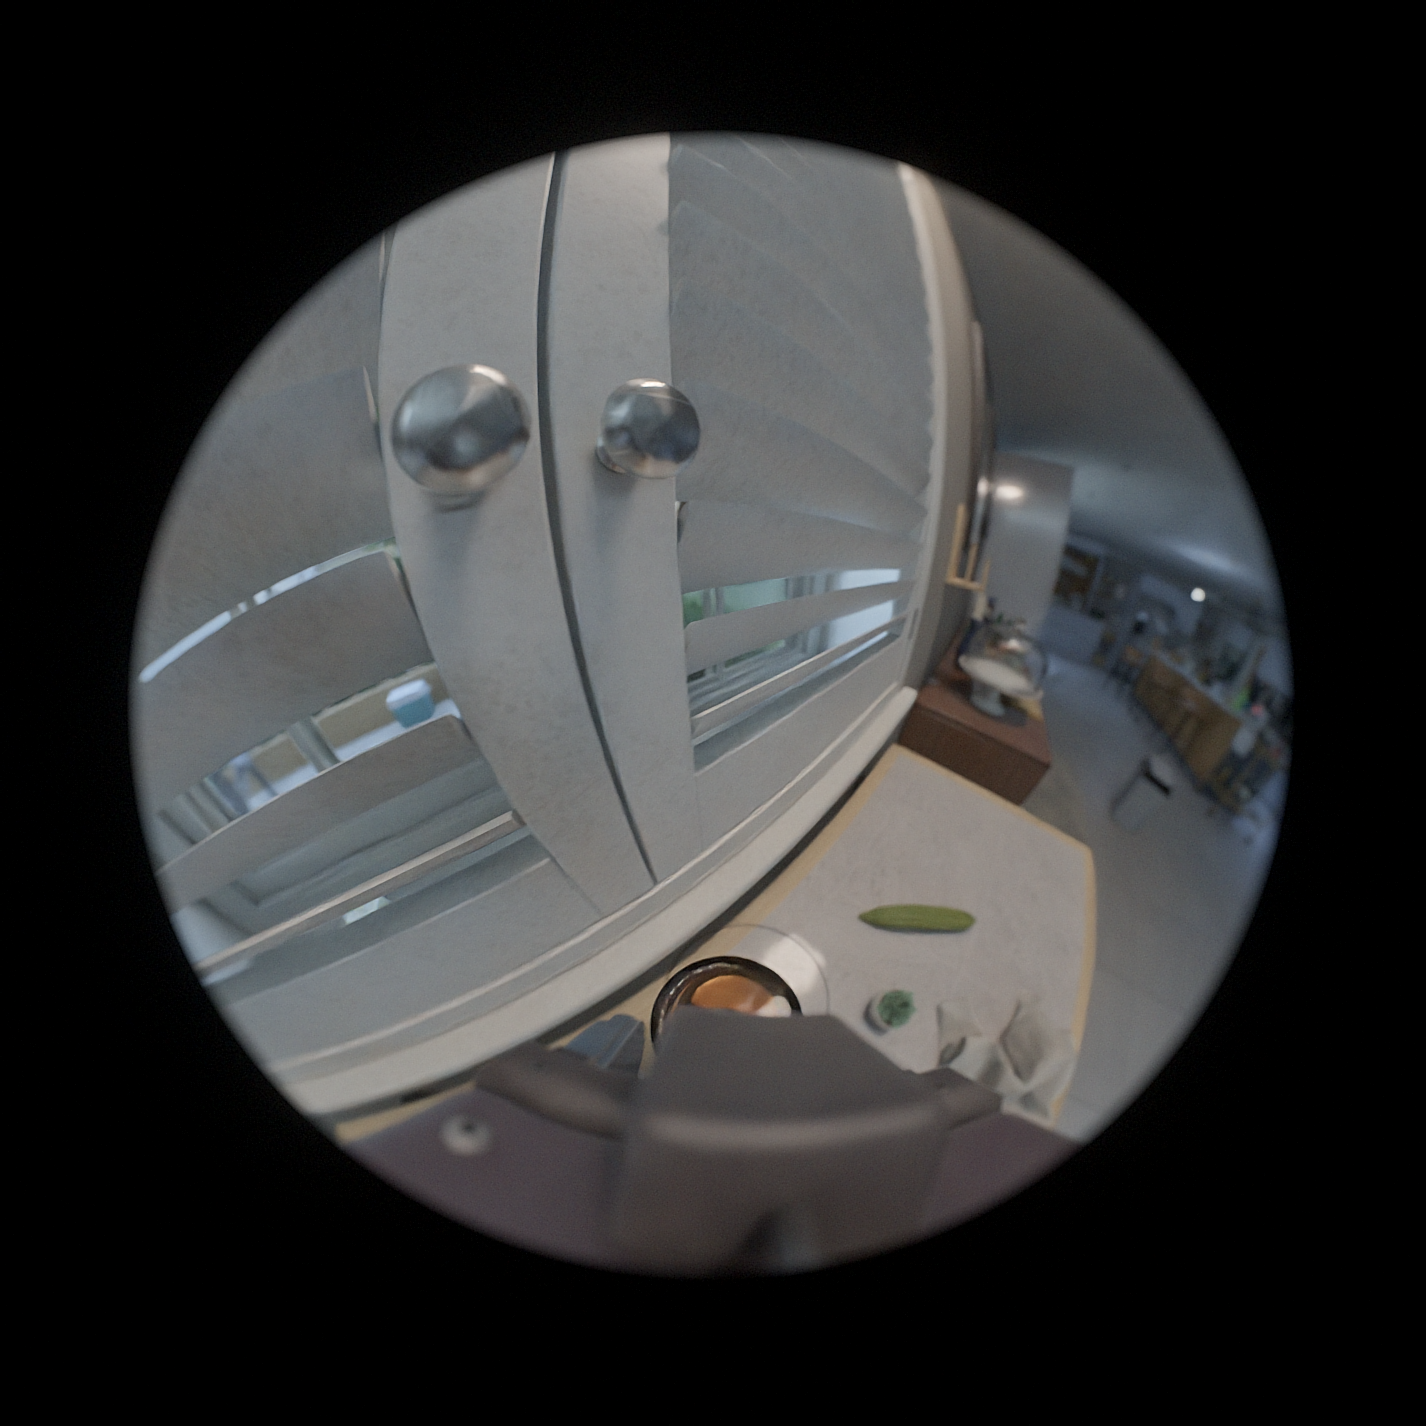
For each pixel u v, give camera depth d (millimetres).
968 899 318
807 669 233
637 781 159
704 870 263
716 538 130
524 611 88
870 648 390
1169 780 522
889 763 607
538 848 143
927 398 209
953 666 971
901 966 264
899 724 779
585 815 143
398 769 73
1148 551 1425
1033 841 365
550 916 154
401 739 66
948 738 711
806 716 279
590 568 98
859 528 201
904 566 392
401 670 83
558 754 119
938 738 737
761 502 169
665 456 68
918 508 291
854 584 555
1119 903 497
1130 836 725
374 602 52
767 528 144
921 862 394
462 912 107
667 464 70
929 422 251
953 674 909
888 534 244
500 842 287
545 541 83
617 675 125
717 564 151
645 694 139
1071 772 1289
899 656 471
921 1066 147
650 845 193
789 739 273
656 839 194
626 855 179
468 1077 143
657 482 98
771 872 449
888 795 529
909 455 224
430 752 80
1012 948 229
